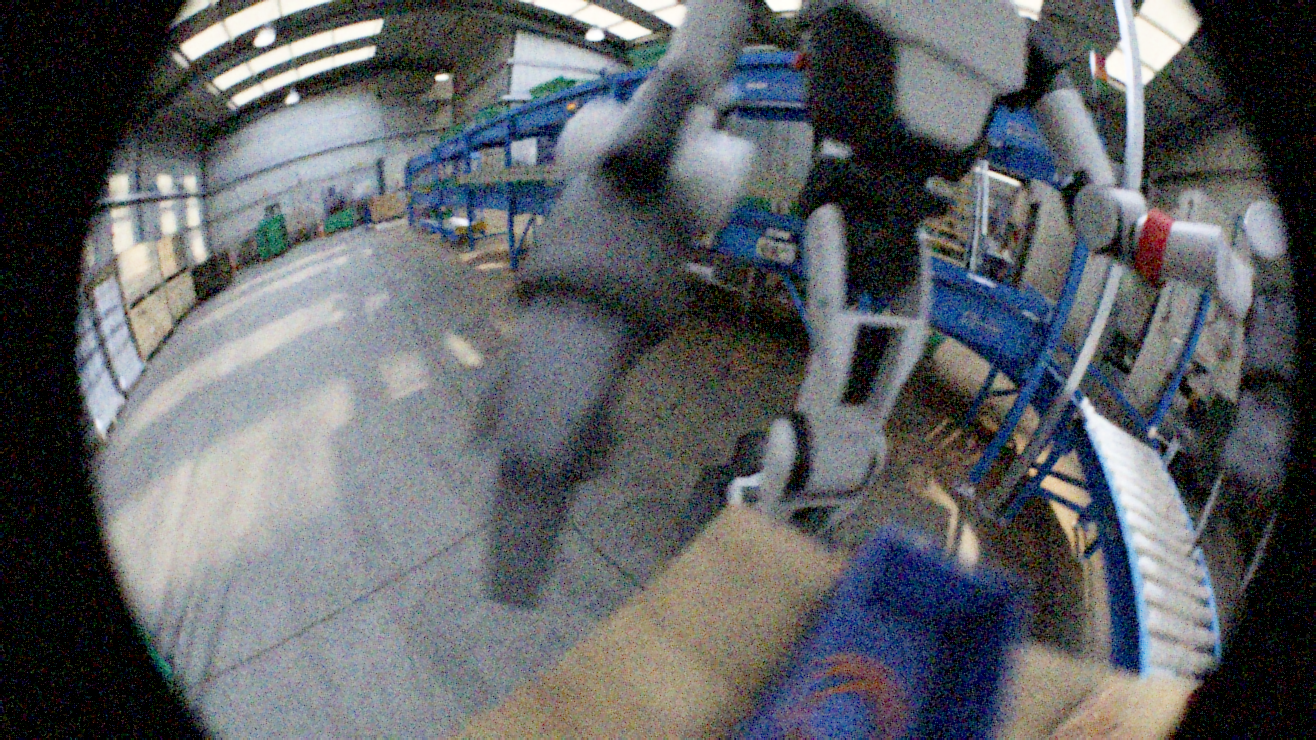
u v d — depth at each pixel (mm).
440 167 10167
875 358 488
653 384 1822
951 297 1120
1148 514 314
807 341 2415
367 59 5689
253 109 3267
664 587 207
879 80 256
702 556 230
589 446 118
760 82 1256
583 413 116
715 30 290
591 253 148
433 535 908
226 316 2107
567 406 114
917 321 426
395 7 3579
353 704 325
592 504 1150
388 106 8061
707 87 355
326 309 2380
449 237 4578
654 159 146
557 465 108
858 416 502
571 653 158
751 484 869
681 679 152
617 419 1560
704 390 1811
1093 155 186
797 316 2804
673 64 168
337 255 4548
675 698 141
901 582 168
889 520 1132
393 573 740
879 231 381
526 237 4890
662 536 1068
